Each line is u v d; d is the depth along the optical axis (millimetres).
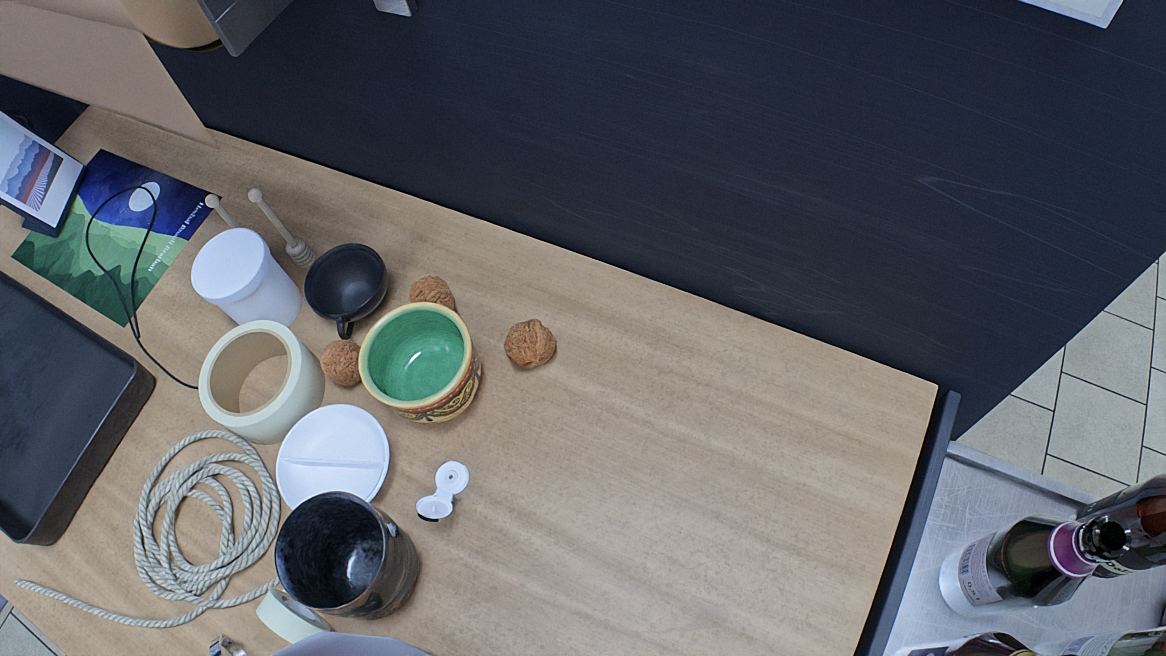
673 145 455
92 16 324
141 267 676
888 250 445
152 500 541
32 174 683
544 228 633
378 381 539
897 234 428
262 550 521
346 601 490
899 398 544
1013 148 328
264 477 546
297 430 554
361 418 558
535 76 454
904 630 559
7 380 623
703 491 525
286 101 636
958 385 543
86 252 696
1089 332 1444
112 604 513
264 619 451
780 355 570
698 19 355
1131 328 1437
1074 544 396
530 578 505
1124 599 545
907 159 371
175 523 544
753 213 479
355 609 423
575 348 589
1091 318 402
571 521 523
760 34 345
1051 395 1386
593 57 415
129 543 538
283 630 448
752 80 376
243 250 565
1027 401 1386
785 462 529
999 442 1353
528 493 535
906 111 344
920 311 485
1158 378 1375
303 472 550
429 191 671
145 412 596
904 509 540
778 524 508
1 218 741
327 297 621
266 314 591
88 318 653
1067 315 411
